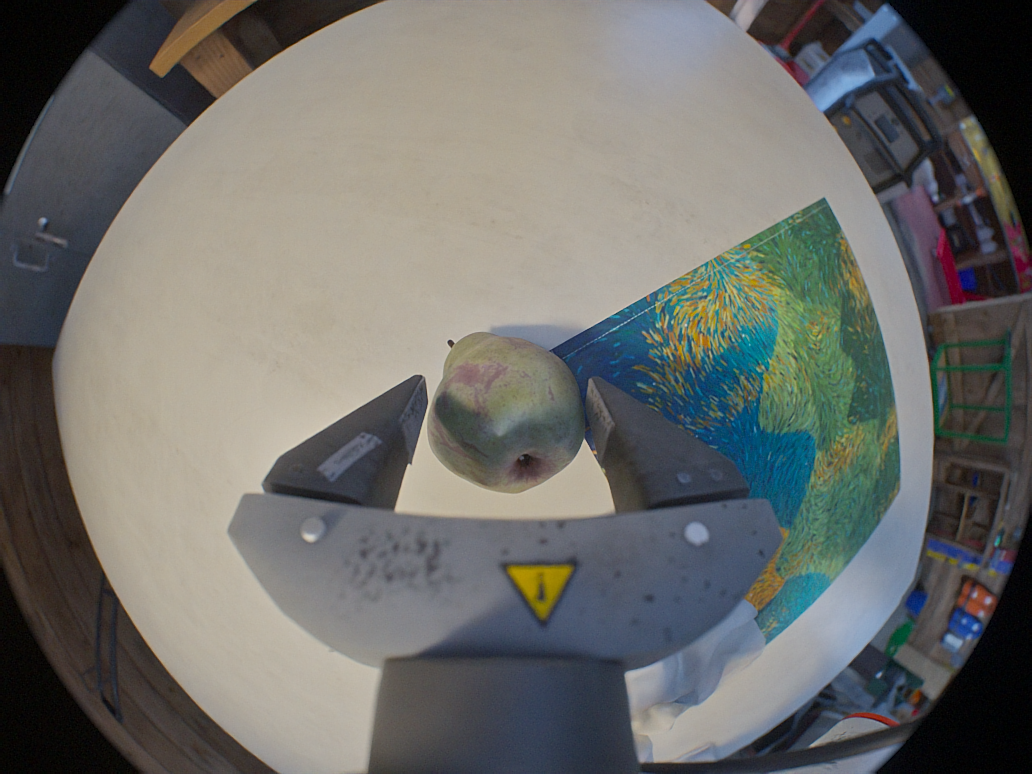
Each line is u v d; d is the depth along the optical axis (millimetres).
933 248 868
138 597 201
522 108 193
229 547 197
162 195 195
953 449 756
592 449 192
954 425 752
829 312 190
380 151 194
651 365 191
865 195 190
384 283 195
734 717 197
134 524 199
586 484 195
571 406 132
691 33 190
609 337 191
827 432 191
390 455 99
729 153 192
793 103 190
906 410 192
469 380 135
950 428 803
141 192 195
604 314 194
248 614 198
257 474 196
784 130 191
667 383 191
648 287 194
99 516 200
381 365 195
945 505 801
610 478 110
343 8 382
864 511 191
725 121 192
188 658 201
